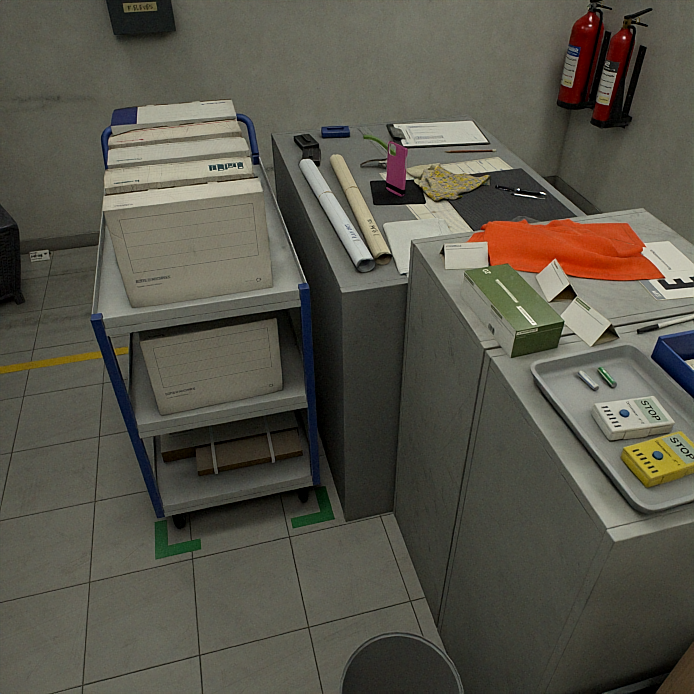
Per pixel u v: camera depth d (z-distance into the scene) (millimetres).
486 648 1363
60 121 2976
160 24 2769
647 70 2994
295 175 1952
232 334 1580
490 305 1112
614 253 1302
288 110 3221
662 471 853
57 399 2466
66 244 3347
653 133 3025
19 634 1739
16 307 2949
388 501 2010
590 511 847
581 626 946
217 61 2991
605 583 871
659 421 925
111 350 1450
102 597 1823
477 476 1243
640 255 1338
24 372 2591
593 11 3113
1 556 1928
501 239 1348
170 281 1449
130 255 1382
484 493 1221
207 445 1997
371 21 3058
